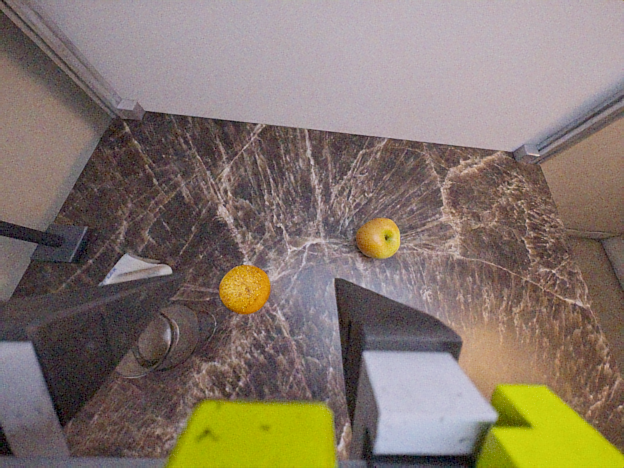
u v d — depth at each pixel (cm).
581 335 33.7
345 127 43.9
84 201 35.6
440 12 25.9
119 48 32.4
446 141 45.5
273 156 41.8
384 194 40.5
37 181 44.8
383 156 43.8
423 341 5.1
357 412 5.3
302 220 37.3
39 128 44.4
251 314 31.3
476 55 29.9
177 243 34.2
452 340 5.1
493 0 24.6
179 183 38.1
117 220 34.8
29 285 30.5
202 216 36.2
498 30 27.1
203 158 40.4
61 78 47.4
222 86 37.2
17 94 40.6
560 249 39.1
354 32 28.4
